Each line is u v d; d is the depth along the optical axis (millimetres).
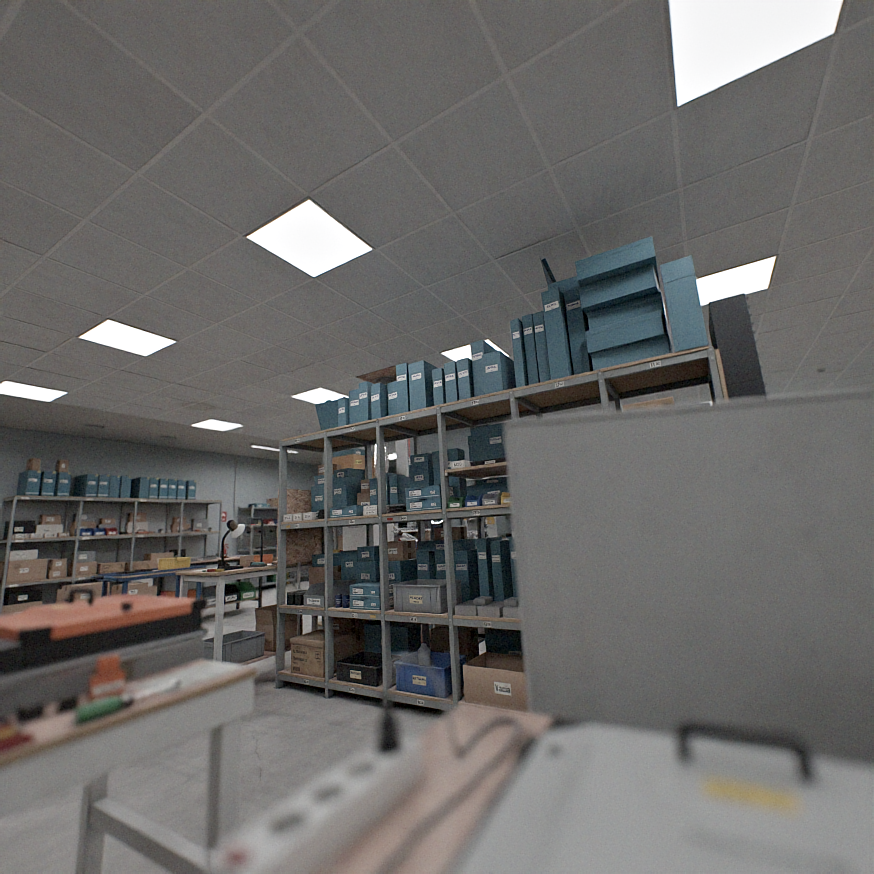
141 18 1604
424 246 2987
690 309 2216
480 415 3212
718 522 852
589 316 2608
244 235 2769
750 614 814
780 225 2982
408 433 3498
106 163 2202
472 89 1933
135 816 1214
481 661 2794
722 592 828
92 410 6142
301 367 5018
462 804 522
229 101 1925
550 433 931
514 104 2013
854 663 777
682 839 376
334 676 3189
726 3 1653
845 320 4570
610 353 2497
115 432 7400
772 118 2159
